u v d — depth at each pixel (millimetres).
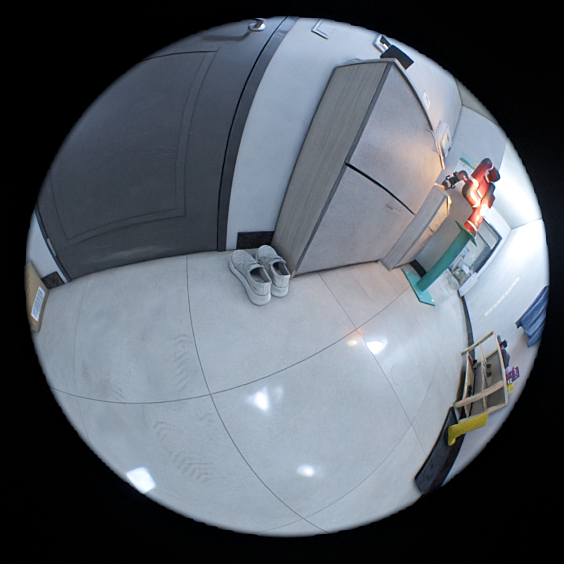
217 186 434
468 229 545
